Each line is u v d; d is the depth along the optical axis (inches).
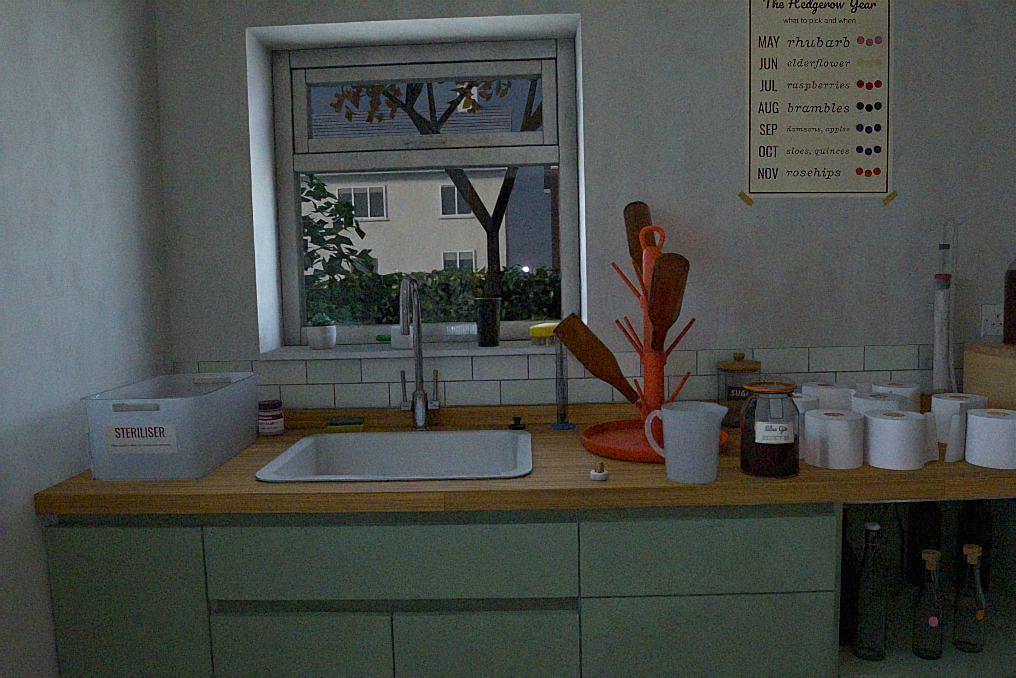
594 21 74.95
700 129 75.52
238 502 54.67
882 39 74.23
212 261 77.95
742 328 77.00
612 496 53.86
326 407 78.56
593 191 76.31
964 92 74.46
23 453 54.30
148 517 57.70
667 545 54.84
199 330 78.57
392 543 55.40
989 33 73.91
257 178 78.93
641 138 75.76
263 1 75.68
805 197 75.71
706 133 75.53
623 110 75.58
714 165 75.77
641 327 77.28
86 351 62.93
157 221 76.15
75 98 61.82
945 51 74.19
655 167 75.95
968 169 75.06
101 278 65.52
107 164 66.77
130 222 70.73
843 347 76.58
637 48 75.05
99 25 65.51
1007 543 68.16
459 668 56.04
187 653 56.57
